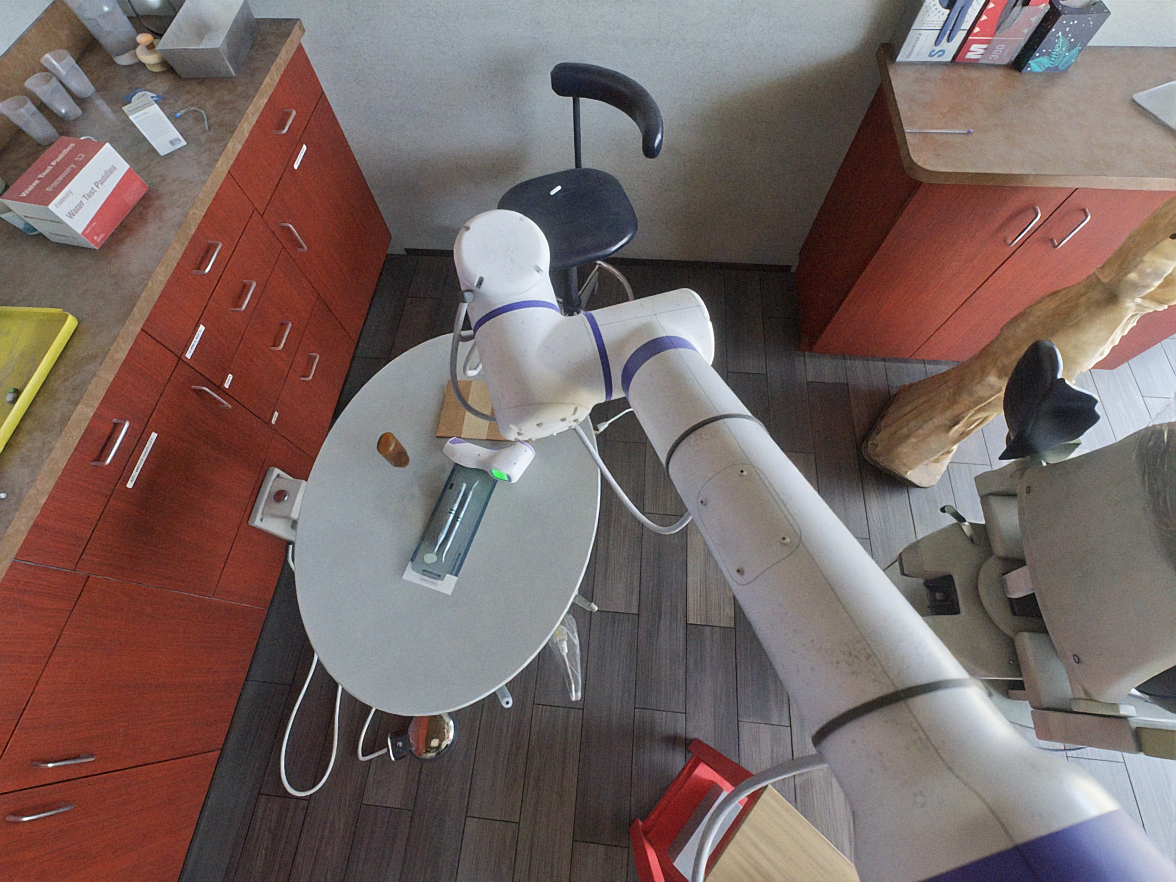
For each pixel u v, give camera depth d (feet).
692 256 6.988
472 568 2.764
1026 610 3.773
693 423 1.309
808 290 6.294
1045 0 3.907
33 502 2.862
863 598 0.890
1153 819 4.399
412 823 4.579
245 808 4.673
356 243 6.243
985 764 0.686
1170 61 4.255
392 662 2.580
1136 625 2.441
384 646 2.613
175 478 3.896
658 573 5.423
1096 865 0.579
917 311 5.300
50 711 3.122
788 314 6.774
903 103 4.154
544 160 5.879
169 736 4.014
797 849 2.595
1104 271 3.436
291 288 5.088
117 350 3.276
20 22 4.218
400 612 2.681
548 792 4.640
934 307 5.224
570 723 4.865
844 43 4.548
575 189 5.026
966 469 5.783
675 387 1.421
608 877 4.368
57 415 3.037
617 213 4.887
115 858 3.627
